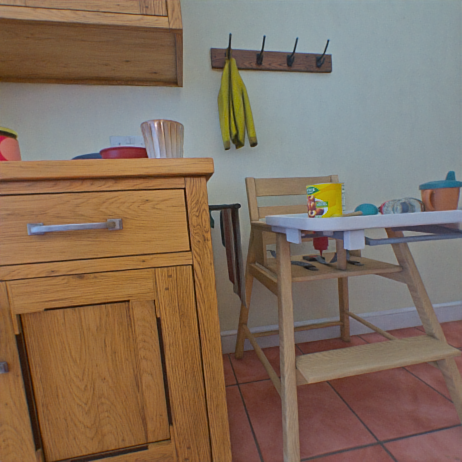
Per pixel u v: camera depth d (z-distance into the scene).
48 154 0.967
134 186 0.463
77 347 0.480
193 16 1.010
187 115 1.039
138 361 0.501
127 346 0.495
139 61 0.859
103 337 0.486
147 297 0.485
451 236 0.491
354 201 1.200
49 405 0.480
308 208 0.556
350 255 0.944
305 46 1.096
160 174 0.451
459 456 0.633
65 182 0.443
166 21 0.692
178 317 0.498
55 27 0.687
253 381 0.950
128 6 0.673
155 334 0.502
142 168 0.442
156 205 0.472
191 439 0.525
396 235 0.746
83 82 0.953
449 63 1.219
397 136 1.207
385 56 1.161
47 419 0.482
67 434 0.491
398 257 0.755
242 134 0.980
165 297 0.490
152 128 0.477
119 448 0.510
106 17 0.667
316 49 1.105
